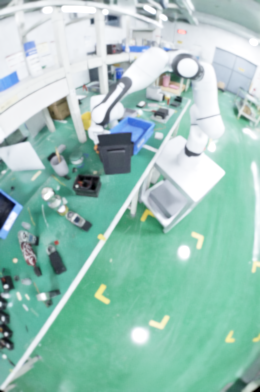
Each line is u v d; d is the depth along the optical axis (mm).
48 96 474
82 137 838
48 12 941
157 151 838
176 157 888
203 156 842
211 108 467
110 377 475
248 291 902
